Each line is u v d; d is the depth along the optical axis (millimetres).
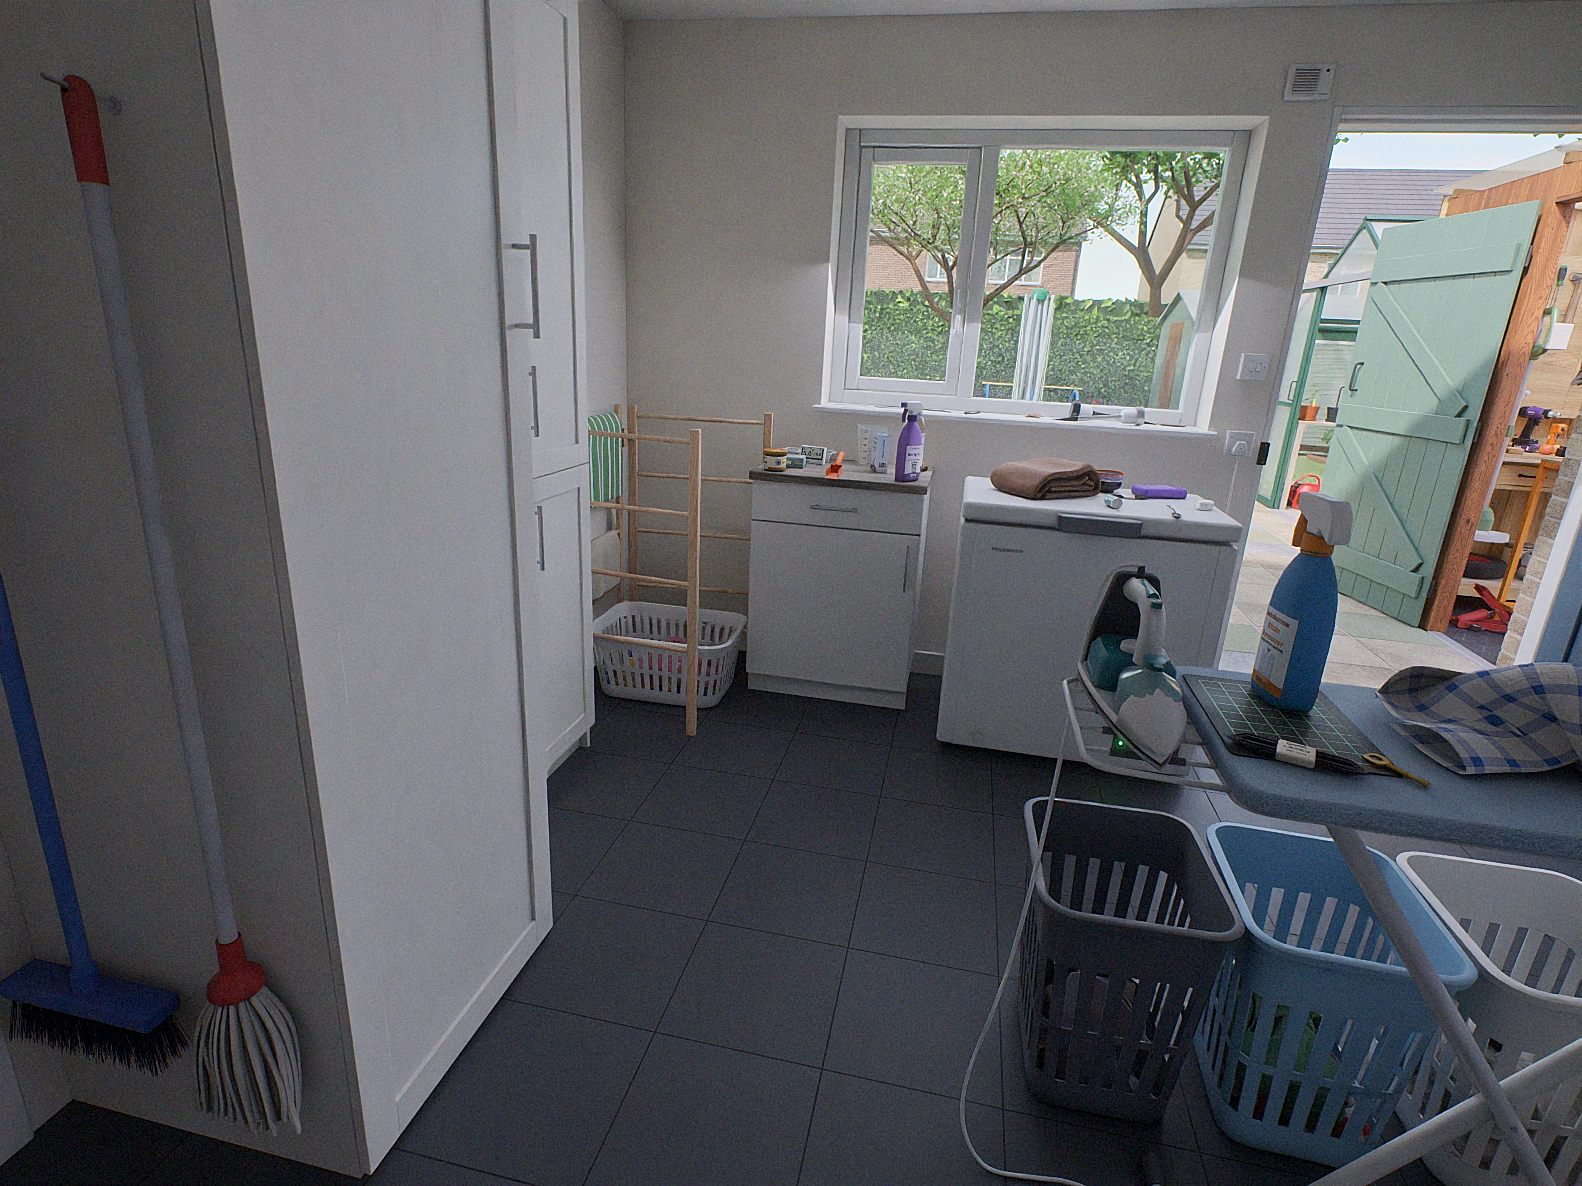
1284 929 1689
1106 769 924
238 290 947
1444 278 4413
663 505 3597
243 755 1147
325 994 1249
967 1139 1430
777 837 2338
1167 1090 1493
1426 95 2647
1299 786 862
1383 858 1585
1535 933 1588
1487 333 4122
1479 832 807
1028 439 3200
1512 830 804
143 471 983
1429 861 1600
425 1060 1479
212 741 1152
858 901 2089
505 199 1420
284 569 1044
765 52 3013
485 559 1496
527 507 1606
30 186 964
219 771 1165
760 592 3117
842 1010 1748
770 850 2277
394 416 1218
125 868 1264
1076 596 2636
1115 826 1717
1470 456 4272
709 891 2097
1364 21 2627
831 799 2545
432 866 1439
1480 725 960
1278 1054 1477
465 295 1353
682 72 3091
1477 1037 1348
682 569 3664
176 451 1026
